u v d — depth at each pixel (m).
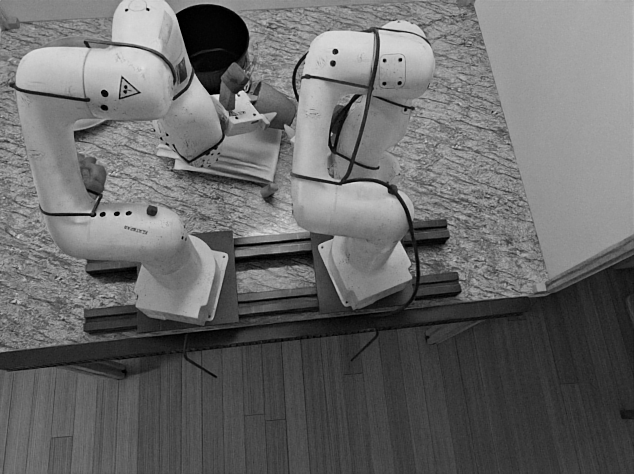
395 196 0.701
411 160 1.094
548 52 0.950
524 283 1.015
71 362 0.943
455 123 1.131
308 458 1.596
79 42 1.128
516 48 1.064
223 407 1.633
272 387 1.662
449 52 1.196
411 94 0.689
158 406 1.624
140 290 0.847
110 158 1.058
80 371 1.353
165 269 0.732
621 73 0.765
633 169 0.759
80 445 1.574
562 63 0.910
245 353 1.694
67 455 1.563
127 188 1.037
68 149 0.634
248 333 0.956
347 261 0.878
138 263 0.939
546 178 0.996
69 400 1.616
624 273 1.861
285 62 1.162
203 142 0.768
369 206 0.693
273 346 1.706
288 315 0.968
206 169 1.026
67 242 0.664
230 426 1.615
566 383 1.717
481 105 1.151
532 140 1.035
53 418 1.596
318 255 0.963
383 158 0.882
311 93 0.669
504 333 1.763
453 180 1.083
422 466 1.606
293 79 0.777
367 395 1.669
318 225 0.705
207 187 1.048
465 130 1.127
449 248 1.031
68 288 0.963
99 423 1.598
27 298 0.953
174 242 0.684
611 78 0.788
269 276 0.992
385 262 0.867
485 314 0.992
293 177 0.705
